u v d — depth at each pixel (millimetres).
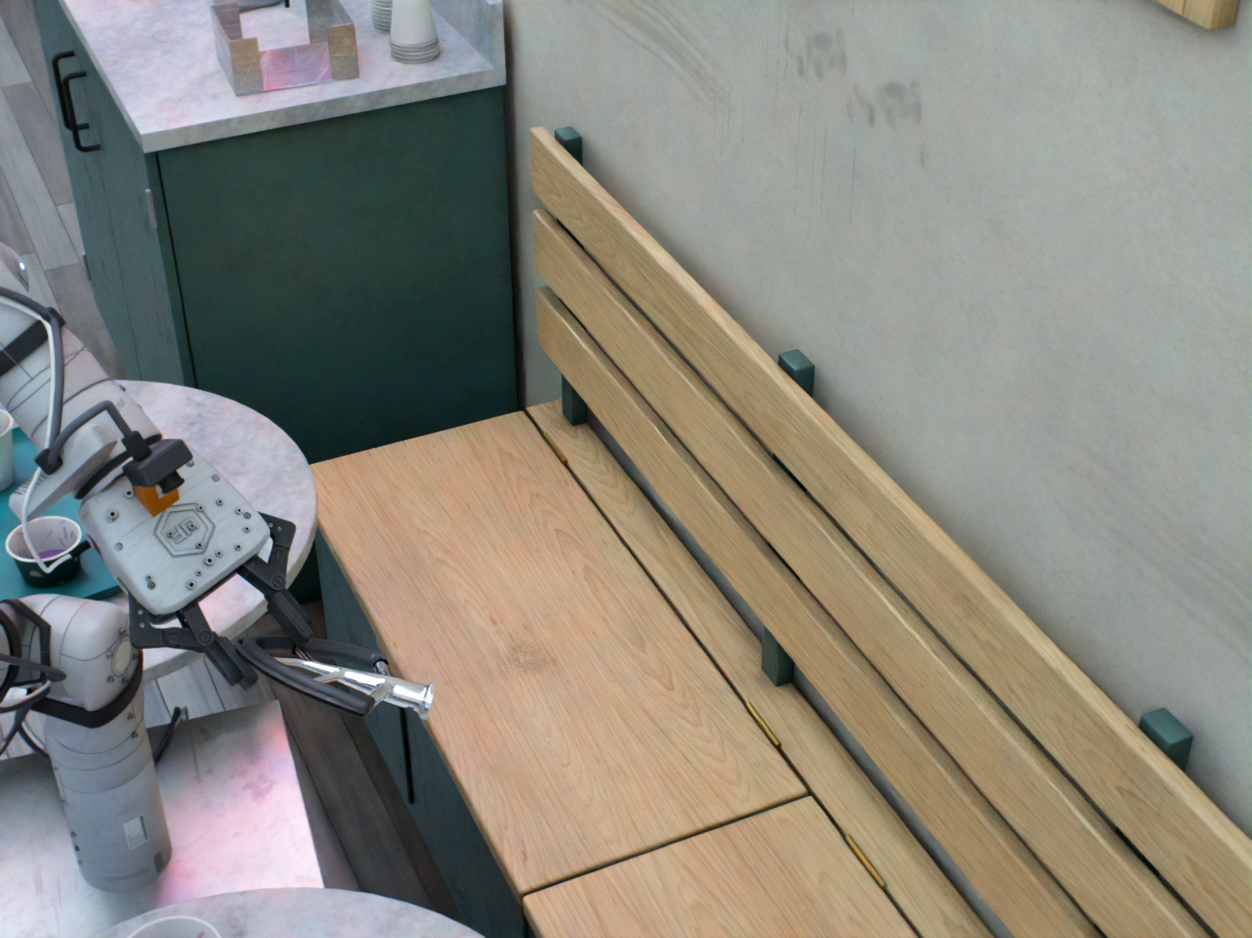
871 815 2119
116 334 3533
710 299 2158
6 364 1241
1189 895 1530
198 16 2880
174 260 2677
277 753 1969
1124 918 1633
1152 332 1490
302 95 2636
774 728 2237
